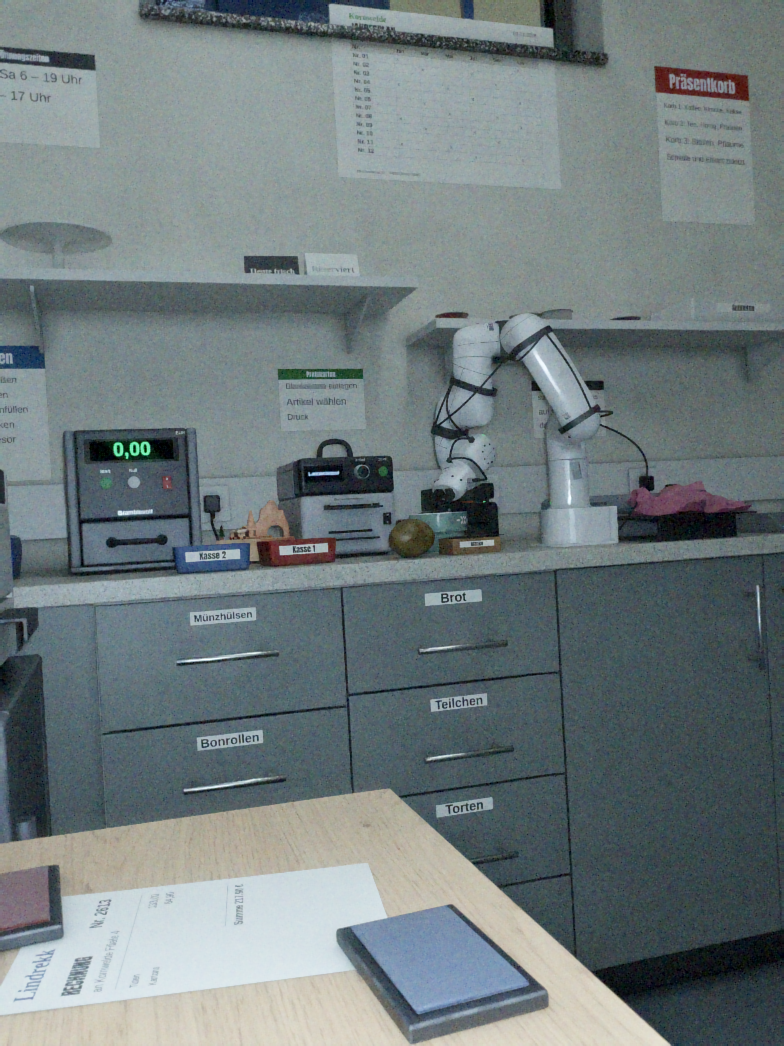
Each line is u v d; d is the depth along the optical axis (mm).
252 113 2208
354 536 1899
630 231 2503
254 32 2211
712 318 2331
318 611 1623
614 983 1852
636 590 1807
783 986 1860
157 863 661
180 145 2159
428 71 2337
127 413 2120
